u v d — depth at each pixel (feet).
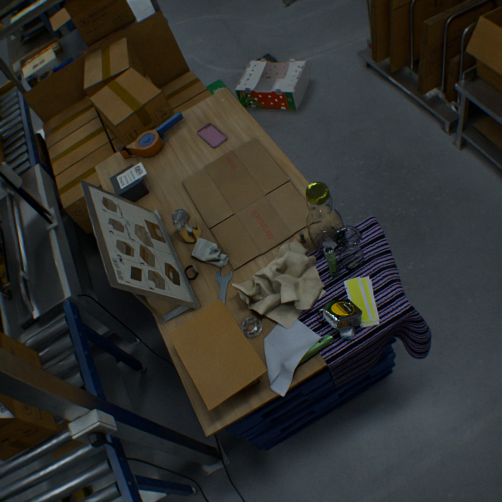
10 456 4.723
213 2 12.577
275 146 5.569
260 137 5.721
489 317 6.077
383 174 7.811
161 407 6.796
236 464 6.065
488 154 6.952
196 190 5.530
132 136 6.544
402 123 8.274
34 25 14.213
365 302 4.186
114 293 8.145
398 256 6.962
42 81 7.888
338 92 9.153
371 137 8.305
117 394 6.255
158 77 8.895
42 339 5.544
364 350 4.161
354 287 4.293
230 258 4.890
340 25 10.343
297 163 8.475
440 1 7.256
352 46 9.811
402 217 7.283
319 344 4.065
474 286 6.366
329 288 4.409
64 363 5.237
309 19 10.802
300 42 10.385
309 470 5.766
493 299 6.184
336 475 5.638
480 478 5.082
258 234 4.946
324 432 5.968
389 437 5.693
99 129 7.581
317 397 5.262
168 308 4.821
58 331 5.560
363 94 8.932
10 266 6.348
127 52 7.283
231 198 5.309
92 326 6.925
